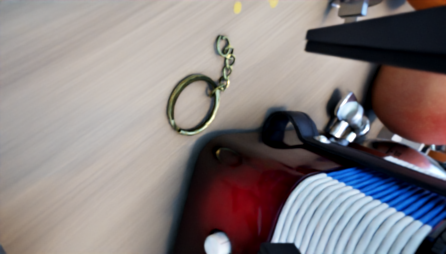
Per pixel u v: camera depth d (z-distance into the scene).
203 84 0.138
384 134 0.325
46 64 0.093
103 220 0.127
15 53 0.088
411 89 0.234
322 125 0.234
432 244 0.098
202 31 0.127
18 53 0.088
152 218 0.145
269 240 0.120
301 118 0.174
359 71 0.244
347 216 0.107
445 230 0.106
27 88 0.092
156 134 0.129
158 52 0.117
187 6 0.119
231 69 0.143
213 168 0.137
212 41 0.133
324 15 0.184
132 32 0.107
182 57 0.125
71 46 0.096
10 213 0.102
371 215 0.106
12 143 0.095
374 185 0.135
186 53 0.126
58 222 0.114
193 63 0.130
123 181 0.126
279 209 0.117
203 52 0.131
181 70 0.127
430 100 0.228
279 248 0.073
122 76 0.110
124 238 0.138
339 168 0.144
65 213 0.114
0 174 0.096
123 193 0.129
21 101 0.093
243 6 0.138
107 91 0.109
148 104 0.122
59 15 0.092
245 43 0.147
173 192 0.149
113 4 0.100
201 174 0.141
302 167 0.130
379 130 0.326
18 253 0.108
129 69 0.111
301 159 0.140
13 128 0.094
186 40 0.123
